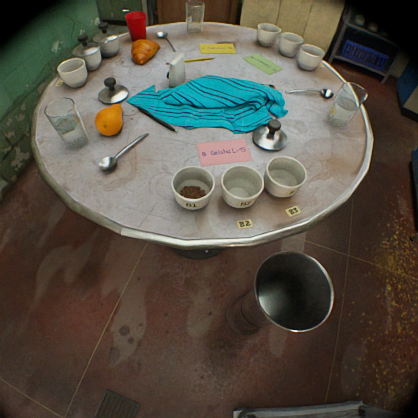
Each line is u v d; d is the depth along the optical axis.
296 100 0.689
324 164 0.581
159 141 0.597
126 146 0.569
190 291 1.328
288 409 0.979
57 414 1.038
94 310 1.268
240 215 0.511
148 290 1.324
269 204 0.525
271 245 1.462
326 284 0.674
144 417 1.059
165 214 0.507
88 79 0.713
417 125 2.061
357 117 0.671
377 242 1.491
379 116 2.063
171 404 1.089
